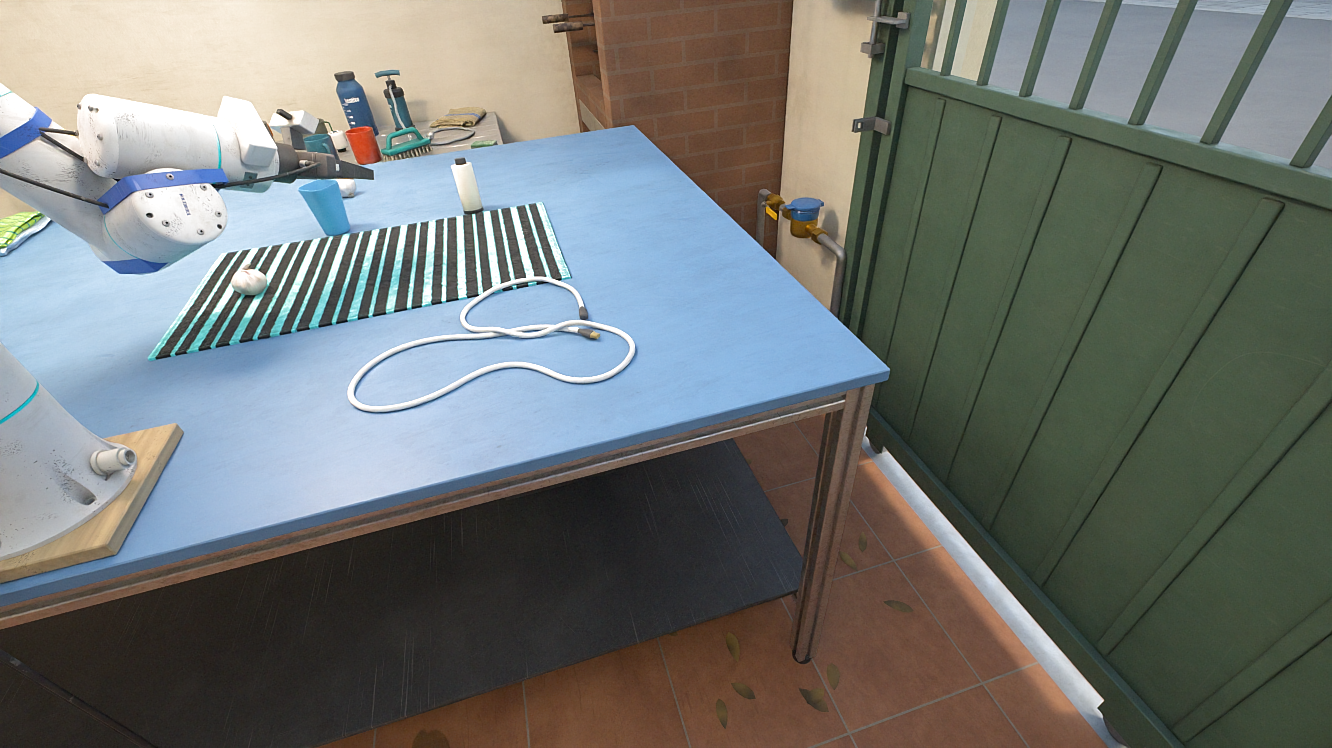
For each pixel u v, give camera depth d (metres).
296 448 0.667
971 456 1.264
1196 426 0.800
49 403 0.564
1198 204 0.738
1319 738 0.741
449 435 0.667
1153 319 0.824
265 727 0.947
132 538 0.576
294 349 0.838
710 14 1.618
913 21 1.119
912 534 1.427
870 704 1.126
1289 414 0.691
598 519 1.240
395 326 0.871
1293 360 0.680
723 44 1.674
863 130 1.287
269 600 1.136
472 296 0.926
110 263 0.812
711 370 0.732
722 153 1.867
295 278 1.018
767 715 1.122
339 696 0.979
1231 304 0.728
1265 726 0.801
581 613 1.070
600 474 1.336
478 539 1.220
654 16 1.581
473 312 0.889
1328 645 0.710
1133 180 0.808
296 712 0.963
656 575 1.123
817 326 0.795
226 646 1.065
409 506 0.641
